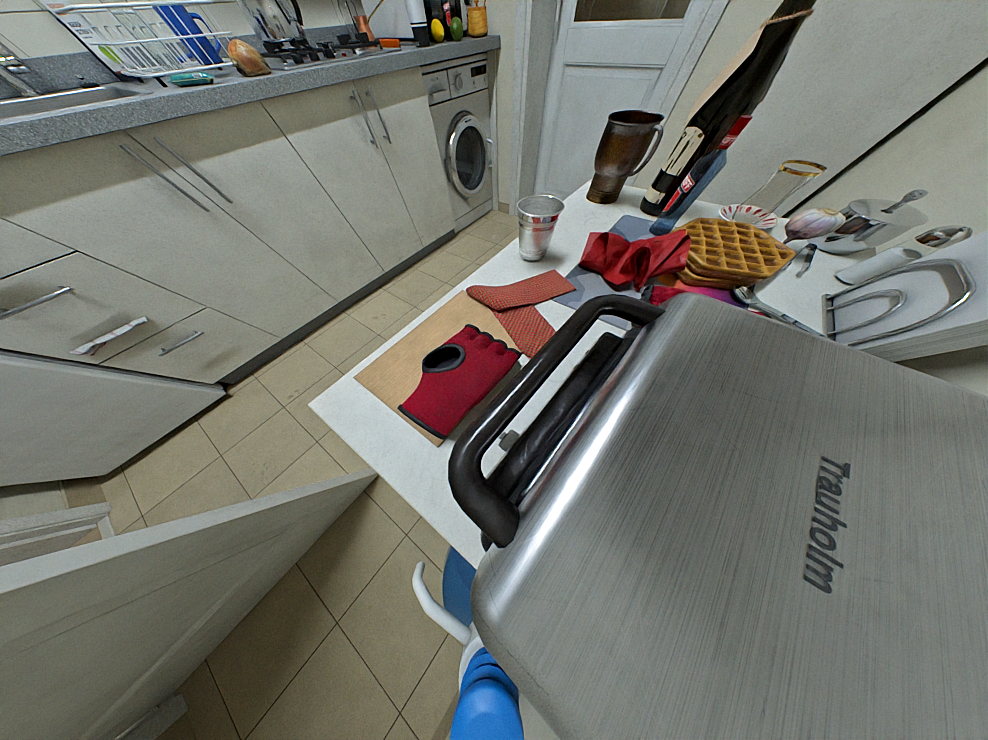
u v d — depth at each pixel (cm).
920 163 41.1
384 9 89.5
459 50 94.2
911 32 43.0
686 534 8.9
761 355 13.1
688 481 9.9
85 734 42.1
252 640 63.4
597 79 111.4
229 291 84.0
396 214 117.7
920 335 19.8
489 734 20.5
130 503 82.9
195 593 42.0
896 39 44.1
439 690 57.5
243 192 72.4
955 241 23.5
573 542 8.9
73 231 54.9
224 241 75.5
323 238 97.9
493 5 97.6
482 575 9.3
